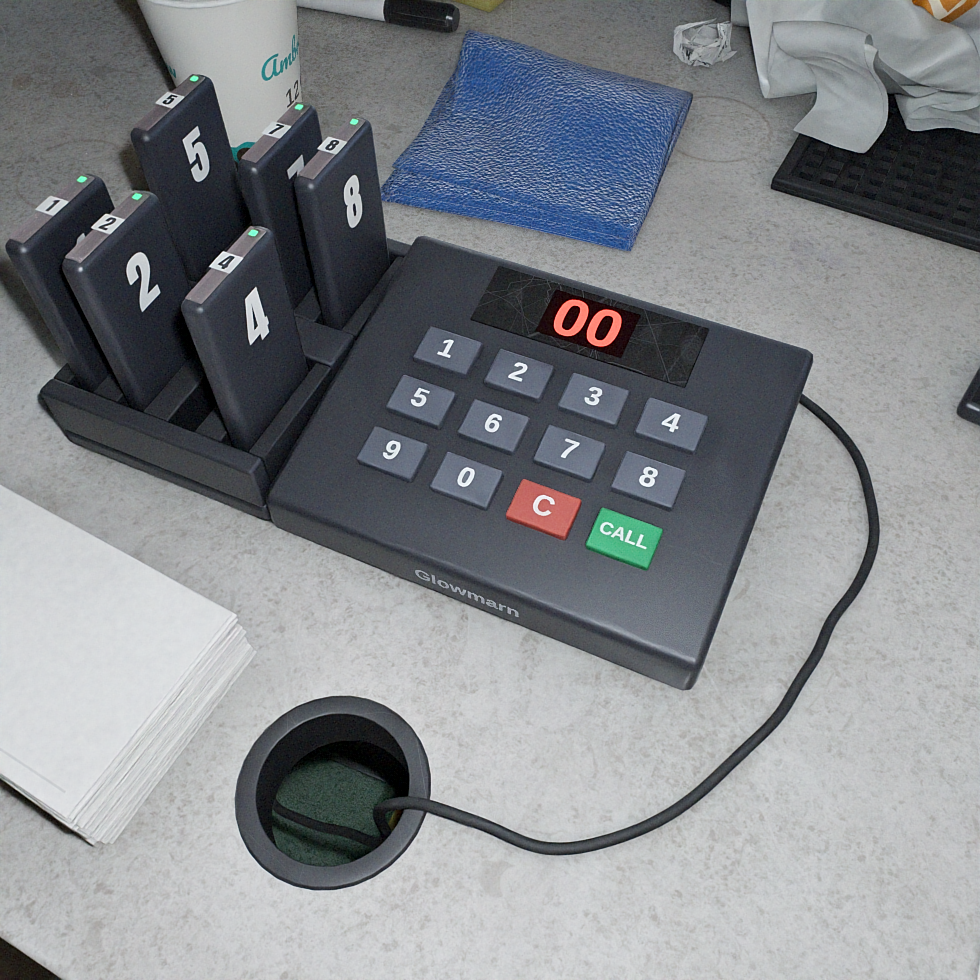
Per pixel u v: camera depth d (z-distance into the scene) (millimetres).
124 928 322
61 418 421
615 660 370
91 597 353
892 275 501
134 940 320
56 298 374
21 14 665
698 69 614
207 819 342
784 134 573
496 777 350
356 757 622
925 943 316
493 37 583
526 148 552
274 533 413
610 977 311
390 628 386
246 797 346
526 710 365
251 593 396
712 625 355
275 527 415
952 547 404
